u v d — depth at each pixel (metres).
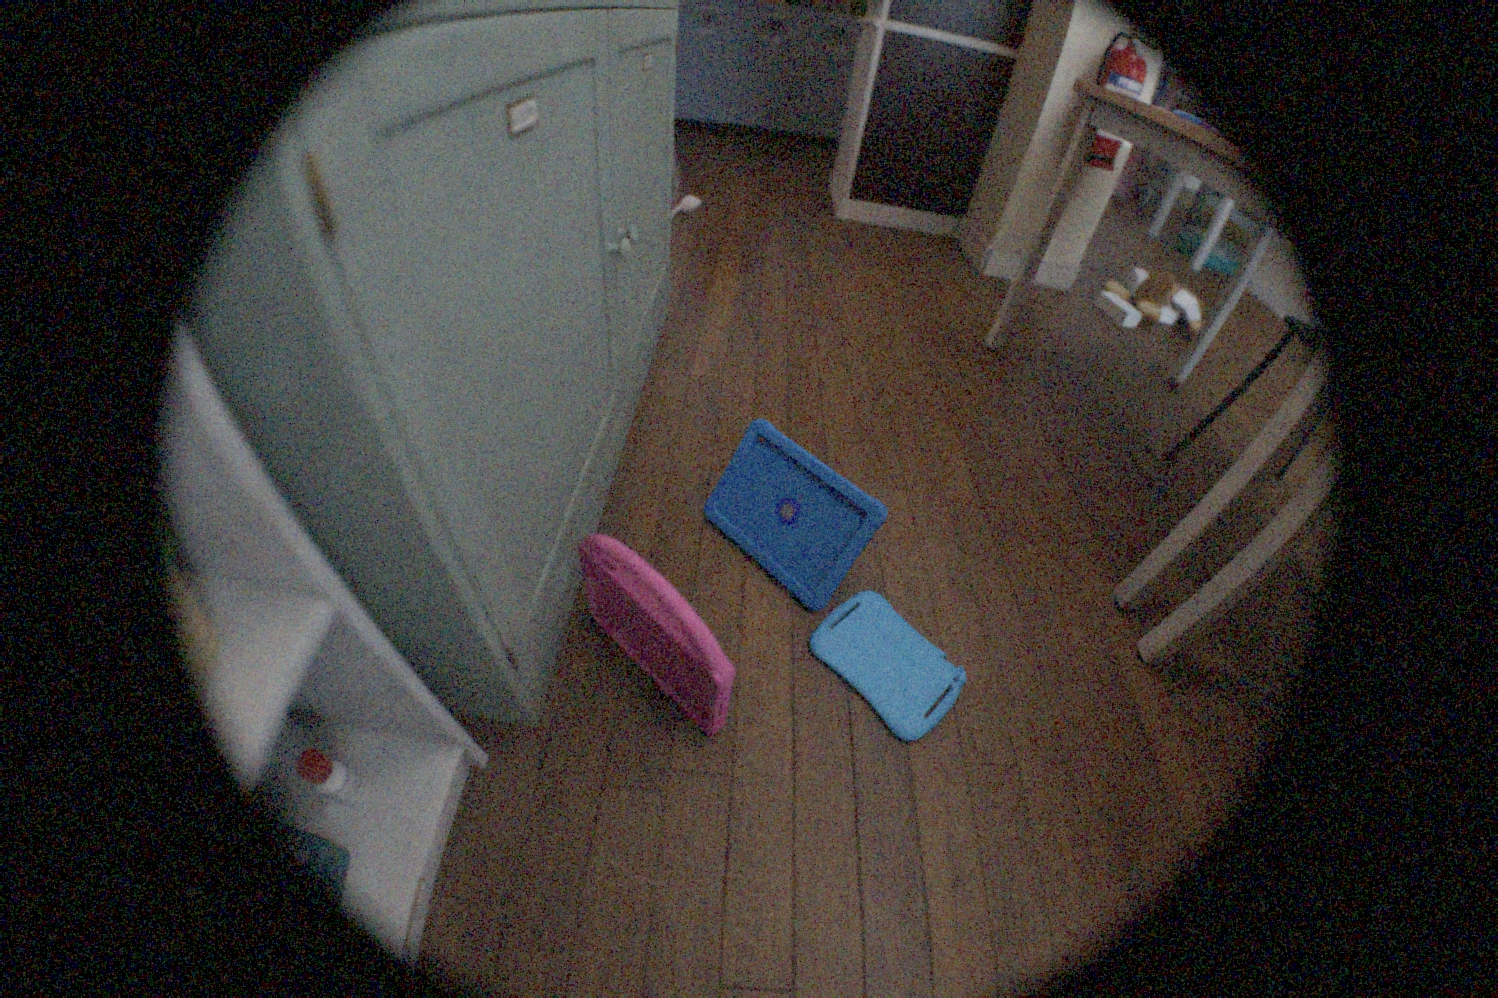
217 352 0.261
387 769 0.523
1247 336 2.050
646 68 0.848
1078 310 1.887
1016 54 1.752
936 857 0.605
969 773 0.684
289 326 0.250
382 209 0.273
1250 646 0.870
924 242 2.184
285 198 0.202
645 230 1.059
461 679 0.568
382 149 0.268
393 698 0.463
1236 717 0.762
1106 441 1.287
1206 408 1.497
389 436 0.313
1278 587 0.986
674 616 0.557
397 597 0.445
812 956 0.520
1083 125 1.089
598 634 0.775
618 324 0.912
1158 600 0.933
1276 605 0.949
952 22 1.702
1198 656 0.848
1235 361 1.812
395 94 0.259
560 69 0.497
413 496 0.348
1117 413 1.393
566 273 0.624
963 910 0.562
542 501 0.636
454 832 0.565
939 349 1.515
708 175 2.548
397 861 0.461
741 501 0.919
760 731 0.701
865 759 0.688
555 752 0.650
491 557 0.490
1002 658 0.818
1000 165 1.881
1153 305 1.892
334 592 0.336
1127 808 0.656
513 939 0.496
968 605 0.885
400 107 0.267
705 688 0.636
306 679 0.456
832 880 0.580
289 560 0.301
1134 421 1.376
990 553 0.975
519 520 0.568
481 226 0.403
